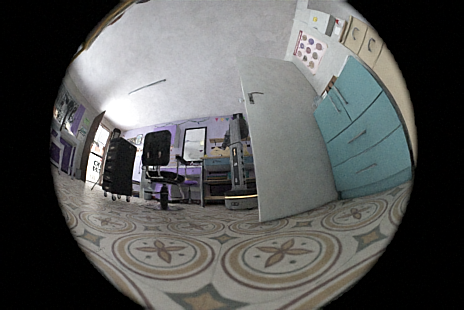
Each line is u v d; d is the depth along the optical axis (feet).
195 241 1.173
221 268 0.583
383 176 0.615
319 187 2.196
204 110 9.821
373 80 0.581
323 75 2.902
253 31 3.866
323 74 2.881
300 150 2.598
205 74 6.461
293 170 2.404
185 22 2.939
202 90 7.715
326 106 2.213
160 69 5.308
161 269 0.395
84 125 4.045
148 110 8.513
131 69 4.361
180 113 9.755
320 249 0.524
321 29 1.537
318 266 0.316
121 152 3.358
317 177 2.301
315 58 2.930
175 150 9.378
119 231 0.693
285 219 1.934
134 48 3.125
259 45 4.694
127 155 3.739
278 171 2.409
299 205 2.072
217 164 6.440
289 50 4.527
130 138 10.007
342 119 1.740
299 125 2.900
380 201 0.454
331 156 2.223
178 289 0.227
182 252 0.800
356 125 1.345
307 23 2.038
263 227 1.708
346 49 1.260
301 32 2.848
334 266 0.211
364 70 0.698
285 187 2.259
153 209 3.156
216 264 0.652
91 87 3.152
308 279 0.232
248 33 4.000
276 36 4.004
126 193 3.269
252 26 3.573
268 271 0.479
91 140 4.331
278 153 2.578
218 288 0.315
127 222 1.153
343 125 1.736
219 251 0.926
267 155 2.564
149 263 0.406
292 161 2.491
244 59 4.484
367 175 1.044
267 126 2.877
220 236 1.428
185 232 1.497
